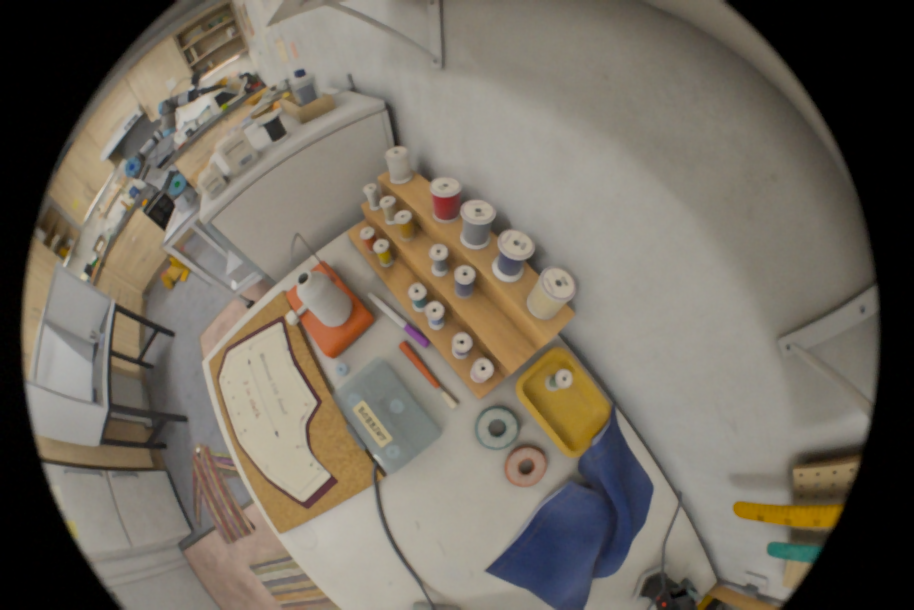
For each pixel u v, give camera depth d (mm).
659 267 176
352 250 451
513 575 261
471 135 261
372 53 223
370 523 299
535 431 344
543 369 369
